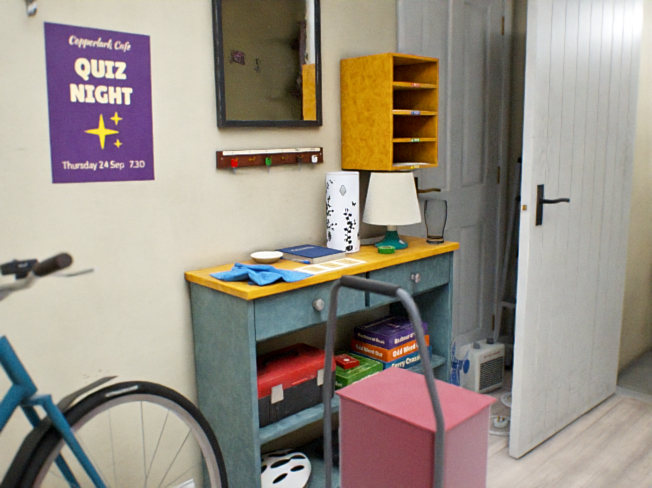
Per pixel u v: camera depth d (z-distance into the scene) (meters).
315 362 1.955
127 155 1.709
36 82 1.516
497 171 3.074
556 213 2.261
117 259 1.728
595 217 2.487
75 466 1.714
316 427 2.385
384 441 1.319
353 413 1.378
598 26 2.302
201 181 1.888
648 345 3.404
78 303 1.664
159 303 1.839
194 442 1.991
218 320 1.786
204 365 1.889
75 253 1.642
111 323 1.739
